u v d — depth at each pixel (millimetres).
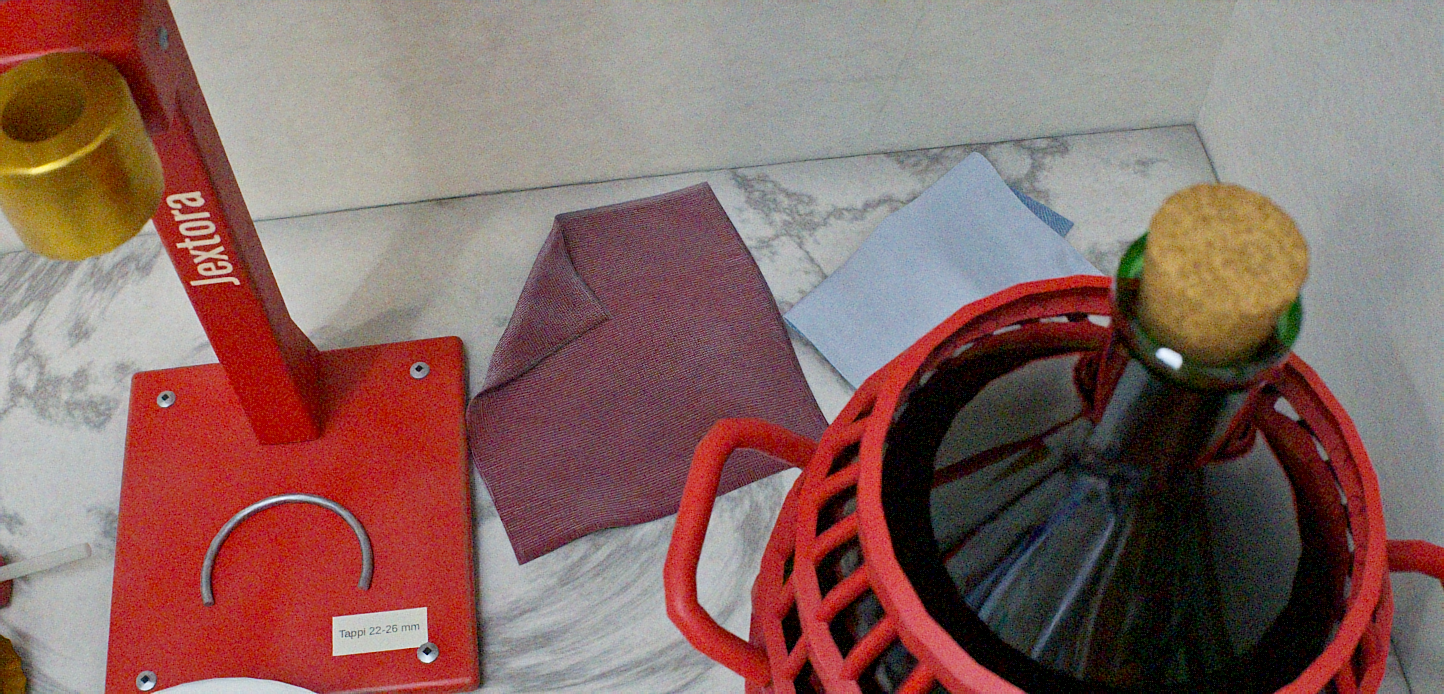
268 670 772
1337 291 823
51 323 917
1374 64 748
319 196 954
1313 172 835
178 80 621
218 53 843
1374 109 755
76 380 893
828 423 869
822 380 886
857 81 931
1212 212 416
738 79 917
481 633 800
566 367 892
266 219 965
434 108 904
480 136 929
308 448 846
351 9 831
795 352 897
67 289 932
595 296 918
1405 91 721
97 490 851
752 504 841
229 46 840
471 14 846
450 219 957
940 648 493
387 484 833
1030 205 955
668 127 944
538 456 859
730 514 838
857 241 942
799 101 939
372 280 931
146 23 540
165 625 786
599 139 945
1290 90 851
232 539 815
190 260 705
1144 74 955
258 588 798
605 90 910
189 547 812
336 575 802
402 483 833
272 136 904
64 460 862
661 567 821
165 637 782
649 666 789
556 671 788
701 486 609
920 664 508
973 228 938
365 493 830
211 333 754
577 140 943
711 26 878
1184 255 408
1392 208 749
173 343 907
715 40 887
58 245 522
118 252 947
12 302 927
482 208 961
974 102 959
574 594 812
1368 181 771
